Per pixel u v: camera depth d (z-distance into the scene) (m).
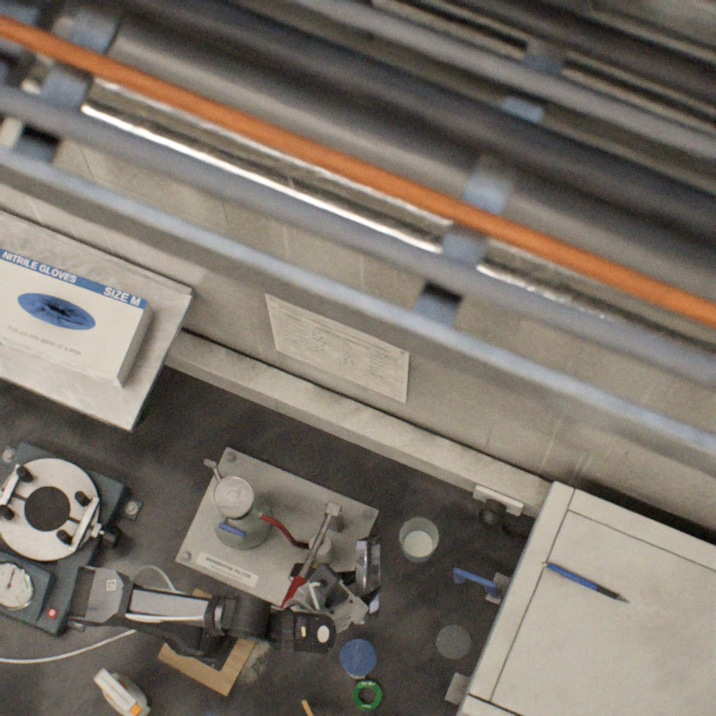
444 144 1.529
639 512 3.046
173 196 2.448
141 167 1.293
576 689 2.826
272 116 1.558
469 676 3.227
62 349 2.785
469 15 1.579
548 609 2.857
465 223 1.284
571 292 1.813
